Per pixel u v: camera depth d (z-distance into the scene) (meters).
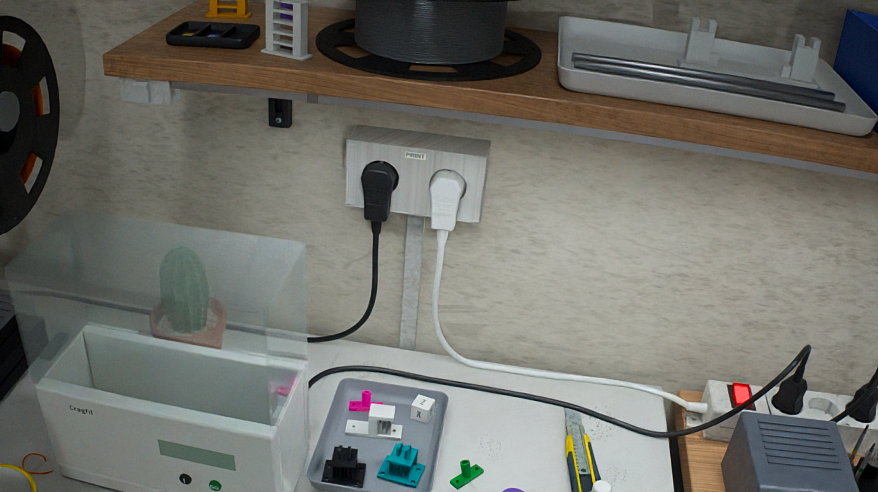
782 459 0.730
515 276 0.935
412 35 0.629
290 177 0.919
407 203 0.860
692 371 0.962
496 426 0.878
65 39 0.874
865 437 0.839
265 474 0.690
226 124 0.898
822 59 0.716
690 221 0.863
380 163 0.839
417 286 0.950
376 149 0.834
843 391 0.940
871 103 0.617
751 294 0.895
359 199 0.867
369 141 0.832
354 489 0.760
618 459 0.842
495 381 0.946
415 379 0.940
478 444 0.852
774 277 0.879
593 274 0.917
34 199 0.727
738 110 0.592
